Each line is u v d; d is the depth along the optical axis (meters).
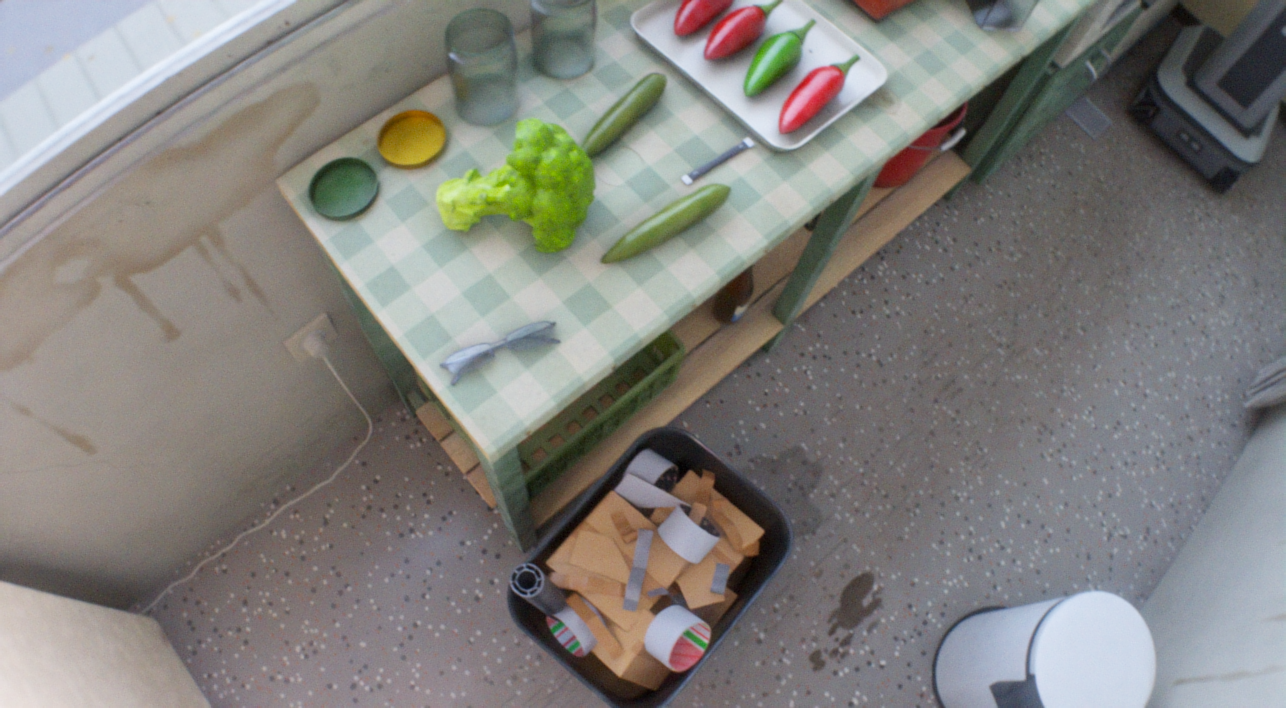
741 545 1.234
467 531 1.652
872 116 1.055
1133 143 2.241
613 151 0.995
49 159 0.693
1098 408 1.883
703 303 1.715
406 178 0.957
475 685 1.538
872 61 1.070
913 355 1.890
